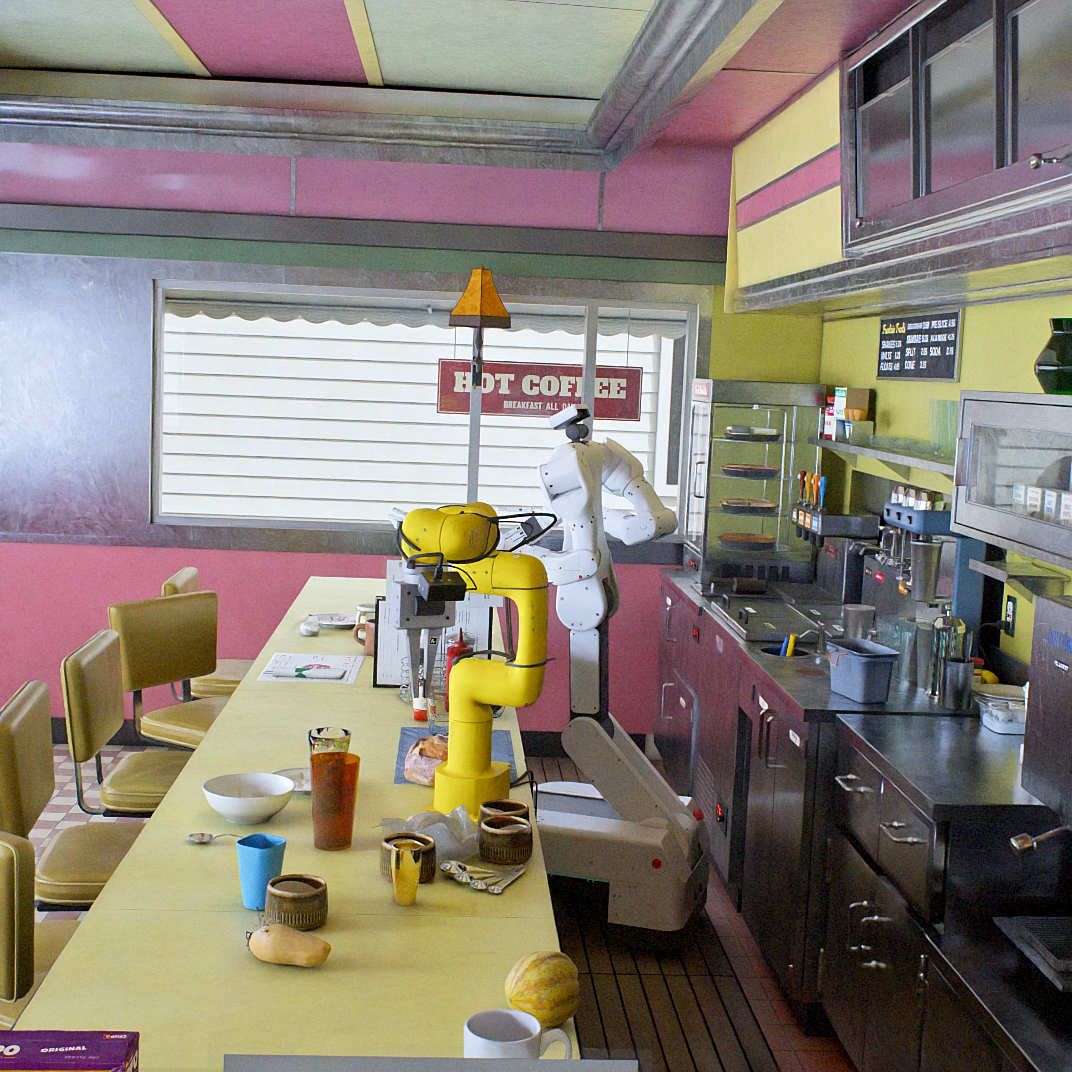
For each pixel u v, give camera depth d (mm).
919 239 3755
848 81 4241
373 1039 1776
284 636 4320
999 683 4276
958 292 4207
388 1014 1845
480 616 3706
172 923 2110
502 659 4116
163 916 2135
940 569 4476
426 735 3235
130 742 6576
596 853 4410
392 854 2210
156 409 6468
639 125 5229
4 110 5848
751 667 4503
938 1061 2954
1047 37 2909
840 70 4293
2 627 6493
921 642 4150
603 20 4783
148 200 6295
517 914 2201
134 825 3416
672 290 6478
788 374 6548
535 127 5951
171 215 6284
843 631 4874
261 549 6506
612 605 4634
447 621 2450
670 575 6274
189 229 6294
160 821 2567
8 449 6405
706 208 6418
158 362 6445
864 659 3887
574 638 4578
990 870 3052
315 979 1940
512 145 6037
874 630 4347
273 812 2565
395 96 6116
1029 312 4197
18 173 6248
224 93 6078
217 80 6071
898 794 3296
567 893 4593
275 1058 1006
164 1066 1686
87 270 6335
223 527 6464
